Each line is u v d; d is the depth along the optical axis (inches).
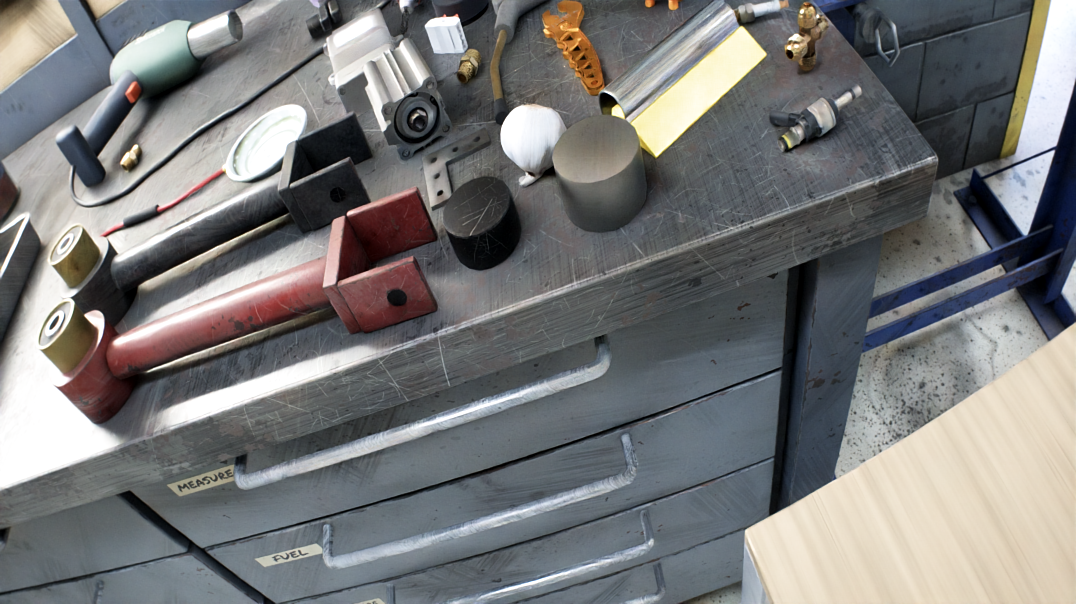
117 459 17.80
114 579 25.20
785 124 17.38
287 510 23.01
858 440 47.69
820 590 14.14
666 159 18.11
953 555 13.52
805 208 15.91
